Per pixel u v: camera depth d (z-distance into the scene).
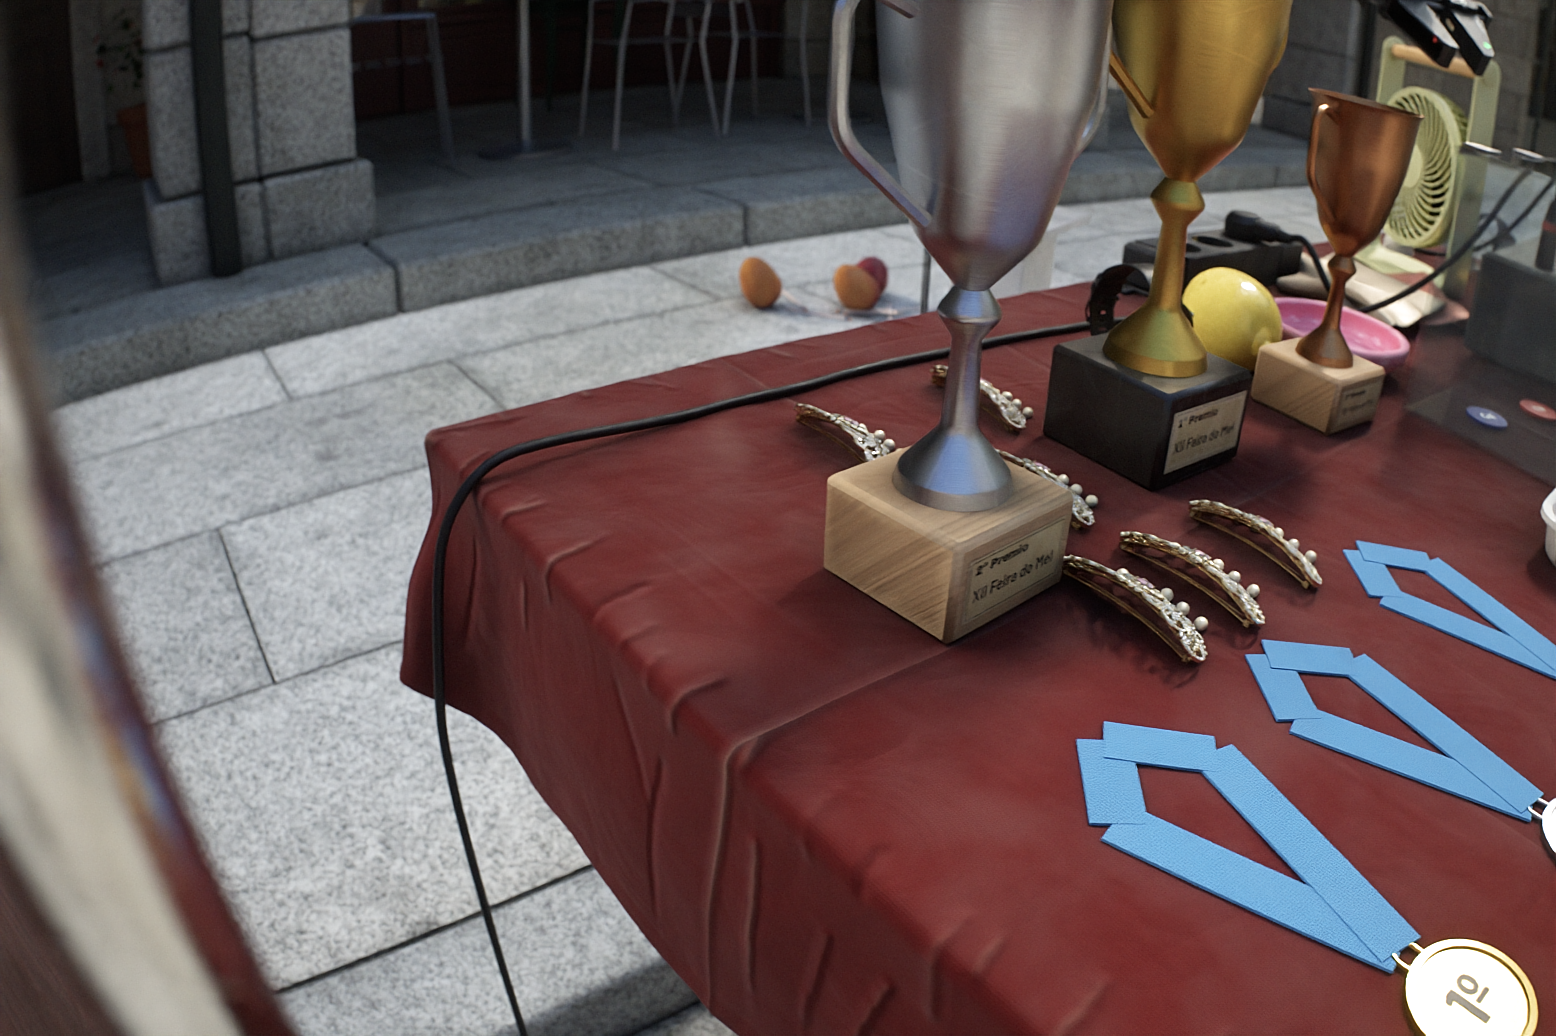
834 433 0.583
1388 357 0.679
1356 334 0.765
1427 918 0.283
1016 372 0.676
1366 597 0.452
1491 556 0.489
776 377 0.652
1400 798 0.333
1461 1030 0.240
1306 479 0.559
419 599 0.567
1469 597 0.450
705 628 0.420
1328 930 0.281
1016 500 0.424
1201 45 0.436
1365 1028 0.249
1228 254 0.856
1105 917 0.294
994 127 0.331
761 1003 0.379
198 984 0.059
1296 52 6.324
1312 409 0.617
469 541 0.540
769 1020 0.377
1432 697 0.384
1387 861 0.307
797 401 0.620
